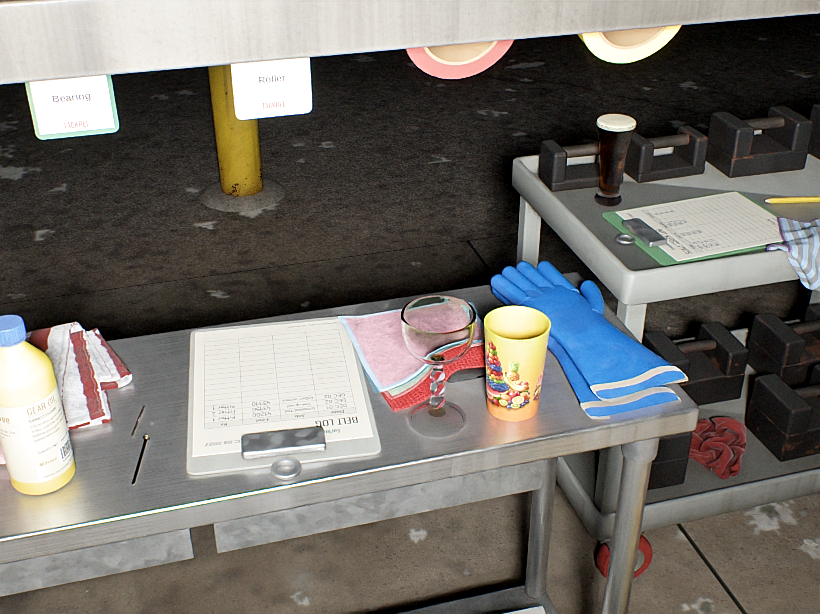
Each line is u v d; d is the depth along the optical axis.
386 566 2.211
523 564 2.213
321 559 2.230
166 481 1.134
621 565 1.413
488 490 1.349
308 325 1.415
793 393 2.110
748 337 2.550
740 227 1.860
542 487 1.690
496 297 1.491
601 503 1.957
